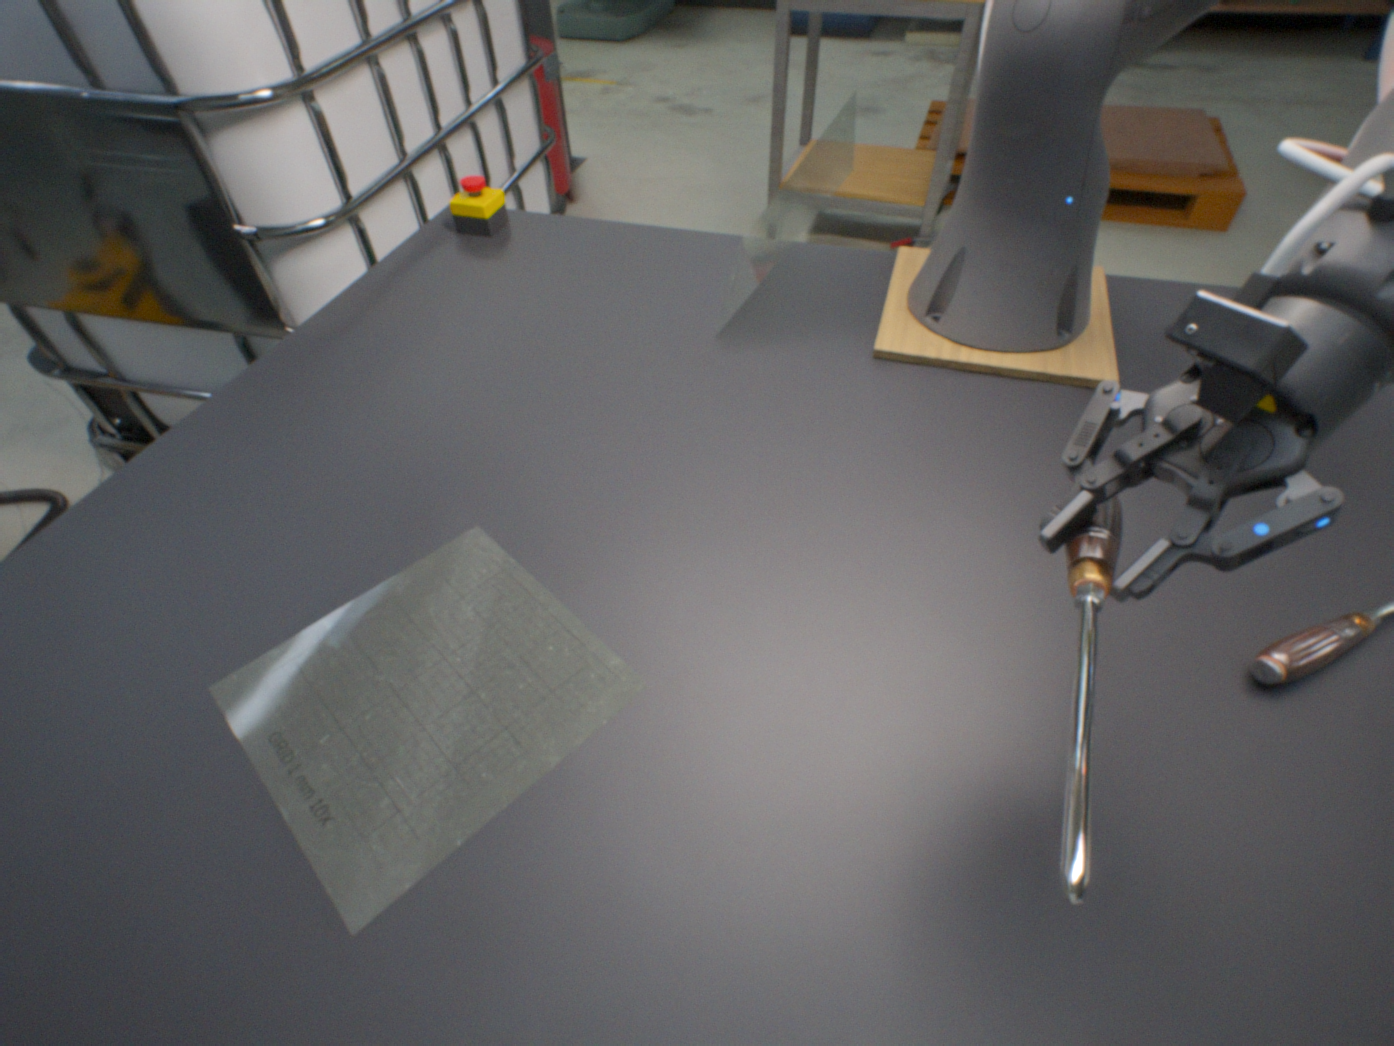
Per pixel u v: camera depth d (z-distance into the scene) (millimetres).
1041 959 495
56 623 713
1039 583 711
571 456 860
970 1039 466
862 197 2562
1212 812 558
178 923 526
